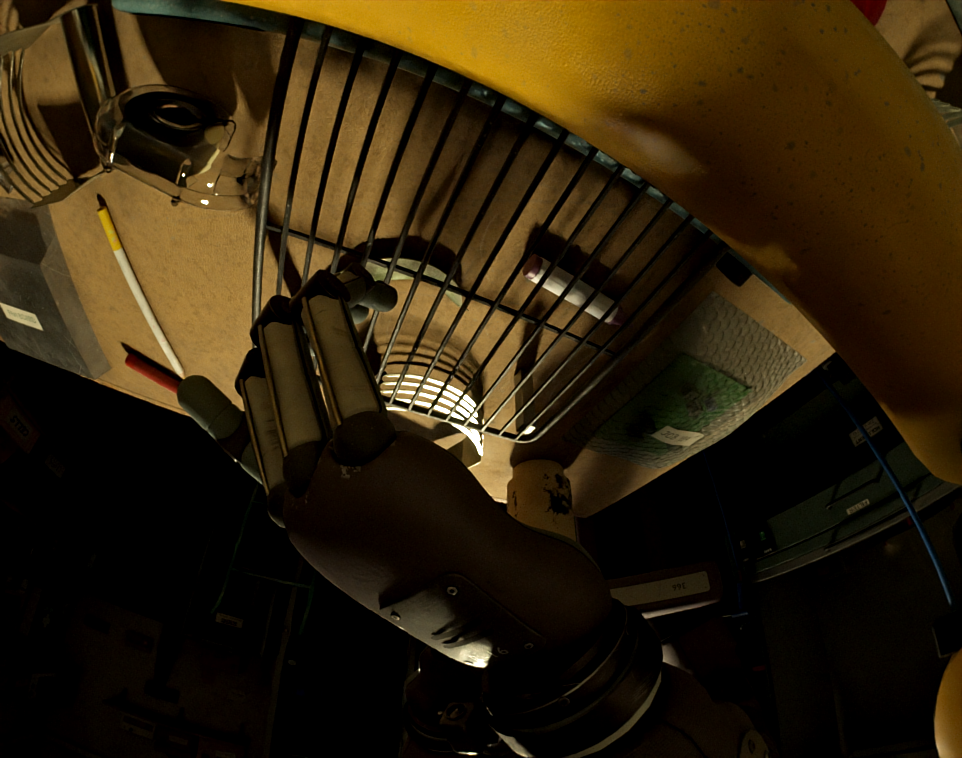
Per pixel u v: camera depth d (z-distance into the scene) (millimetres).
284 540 3085
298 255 241
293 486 93
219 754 1653
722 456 1921
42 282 235
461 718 149
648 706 87
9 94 96
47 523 1395
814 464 1008
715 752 79
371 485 87
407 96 166
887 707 642
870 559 979
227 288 260
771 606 1011
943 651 231
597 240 229
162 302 268
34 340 260
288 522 98
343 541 90
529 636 93
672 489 2193
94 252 222
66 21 74
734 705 107
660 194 149
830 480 936
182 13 84
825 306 54
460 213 219
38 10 73
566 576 97
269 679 2345
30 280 231
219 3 84
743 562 1024
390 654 5608
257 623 2580
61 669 1331
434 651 200
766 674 781
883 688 697
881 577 908
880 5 64
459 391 336
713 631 527
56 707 1162
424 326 210
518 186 205
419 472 89
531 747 84
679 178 51
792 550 883
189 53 131
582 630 98
